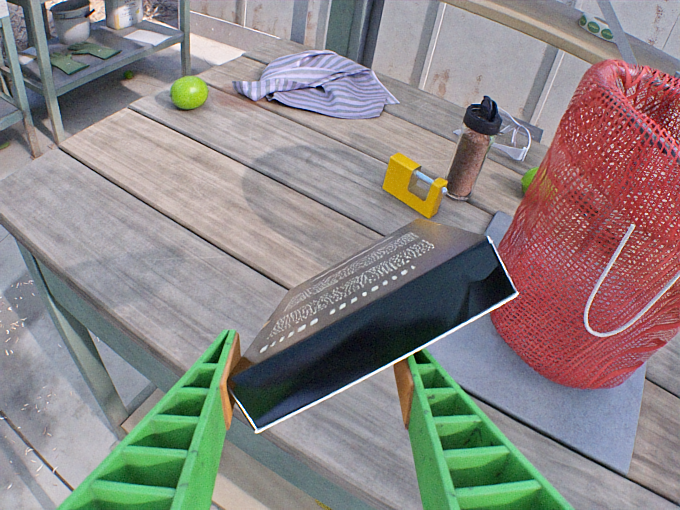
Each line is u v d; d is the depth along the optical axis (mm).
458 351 434
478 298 124
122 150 583
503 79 2101
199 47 2776
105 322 522
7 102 1676
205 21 2813
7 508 916
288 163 608
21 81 1572
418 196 565
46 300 636
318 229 531
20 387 1146
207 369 131
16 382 1153
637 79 333
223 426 128
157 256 469
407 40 2242
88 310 537
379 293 130
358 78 806
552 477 360
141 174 555
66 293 555
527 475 93
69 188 520
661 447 387
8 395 1120
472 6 717
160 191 538
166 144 604
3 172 1743
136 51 2018
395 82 830
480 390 408
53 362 1223
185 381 124
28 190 508
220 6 2691
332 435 367
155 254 470
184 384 123
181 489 87
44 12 2245
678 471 368
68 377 1202
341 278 196
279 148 629
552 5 853
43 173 532
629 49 606
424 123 737
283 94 724
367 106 737
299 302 196
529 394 410
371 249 236
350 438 368
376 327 125
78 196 512
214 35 2847
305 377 128
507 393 408
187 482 90
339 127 689
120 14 2117
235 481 914
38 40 1527
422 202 564
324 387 128
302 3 875
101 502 87
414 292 124
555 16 775
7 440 1033
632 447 378
